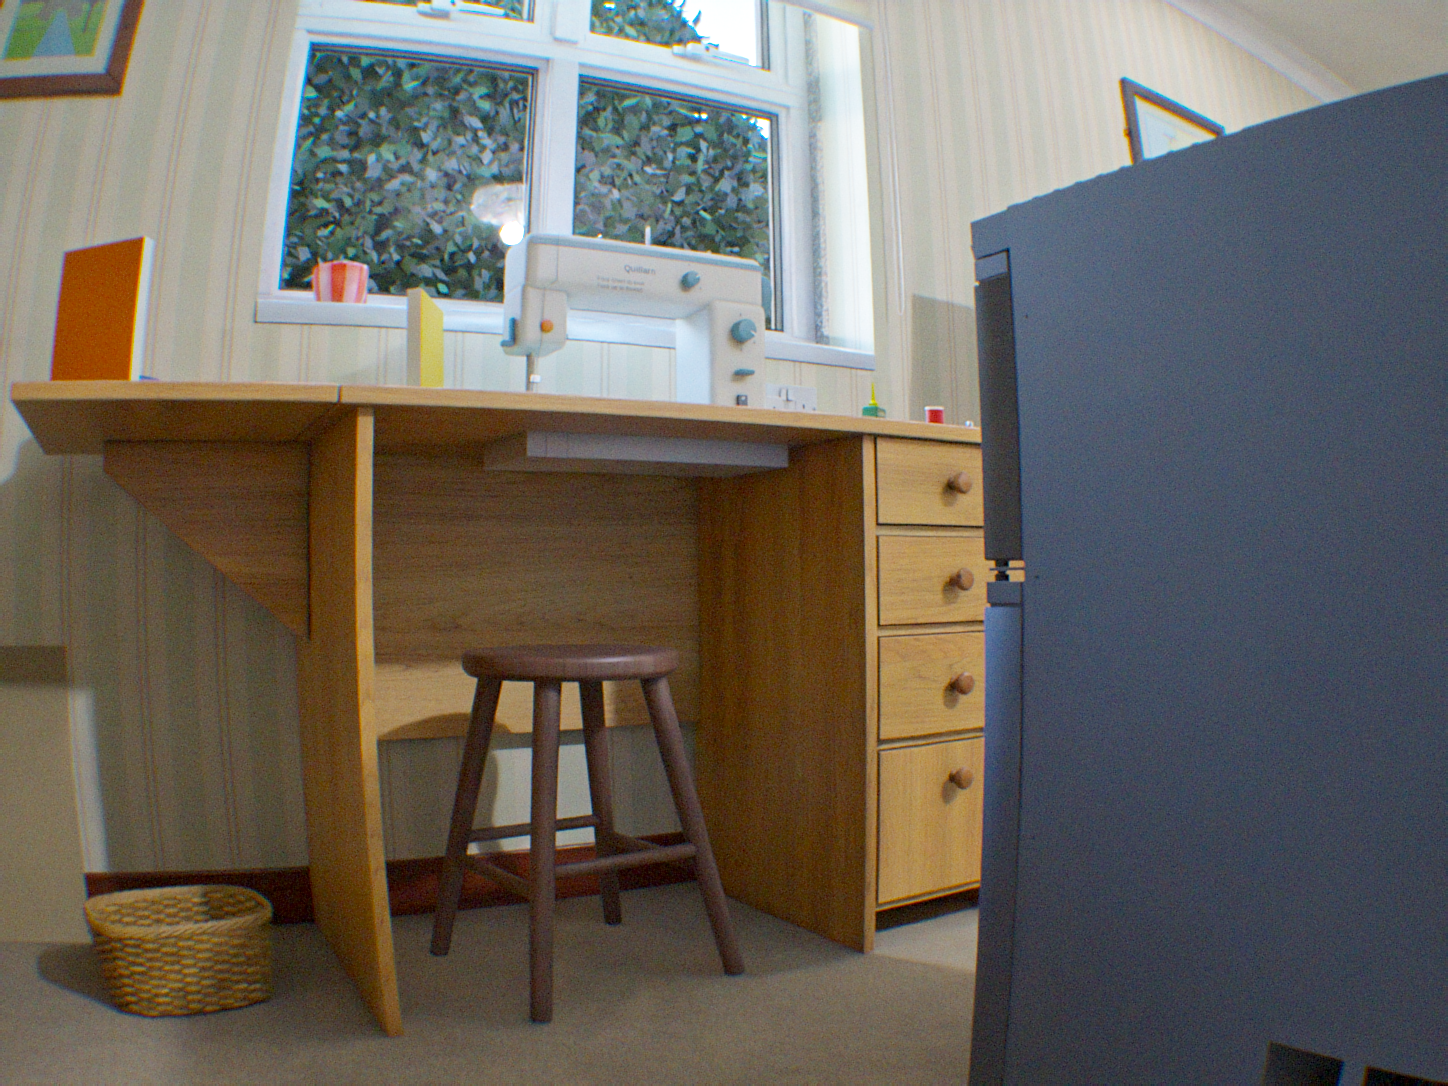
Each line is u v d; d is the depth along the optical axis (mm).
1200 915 743
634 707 1892
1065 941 867
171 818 1523
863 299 2251
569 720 1831
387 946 1200
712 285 1663
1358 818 626
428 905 1725
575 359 1896
